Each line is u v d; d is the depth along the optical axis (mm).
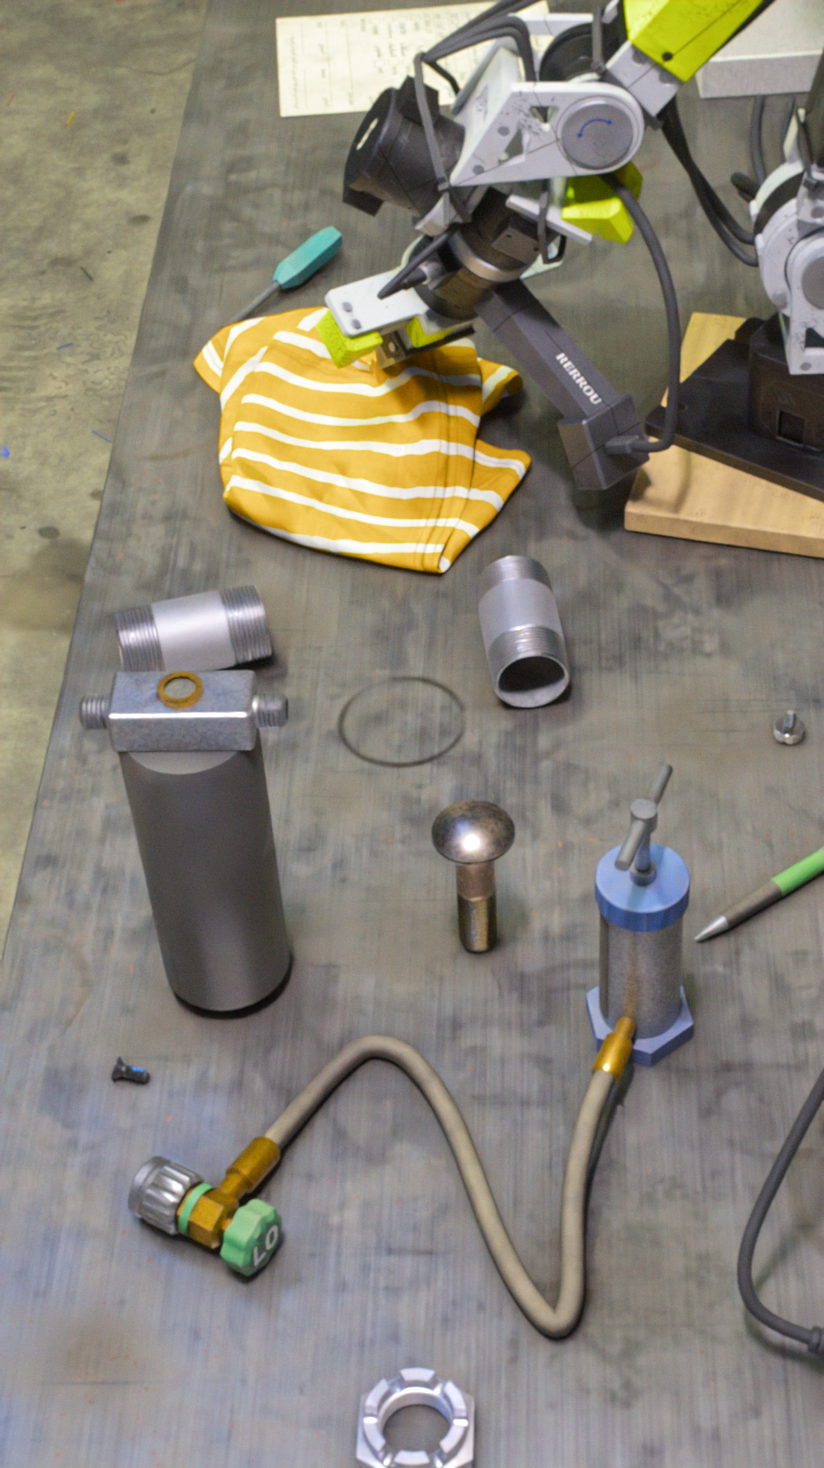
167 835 984
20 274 3169
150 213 3264
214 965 1044
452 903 1120
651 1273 967
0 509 2800
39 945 1115
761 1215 920
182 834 981
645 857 976
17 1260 988
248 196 1595
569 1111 1029
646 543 1307
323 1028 1069
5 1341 960
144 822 987
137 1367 948
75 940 1116
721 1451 908
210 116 1676
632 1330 949
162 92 3509
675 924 993
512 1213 992
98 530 1341
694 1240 978
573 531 1318
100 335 3054
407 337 1322
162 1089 1049
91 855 1156
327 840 1155
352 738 1206
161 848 993
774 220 1230
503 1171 1008
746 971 1080
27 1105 1047
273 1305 966
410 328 1305
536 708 1215
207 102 1691
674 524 1300
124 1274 980
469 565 1301
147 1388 941
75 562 2719
